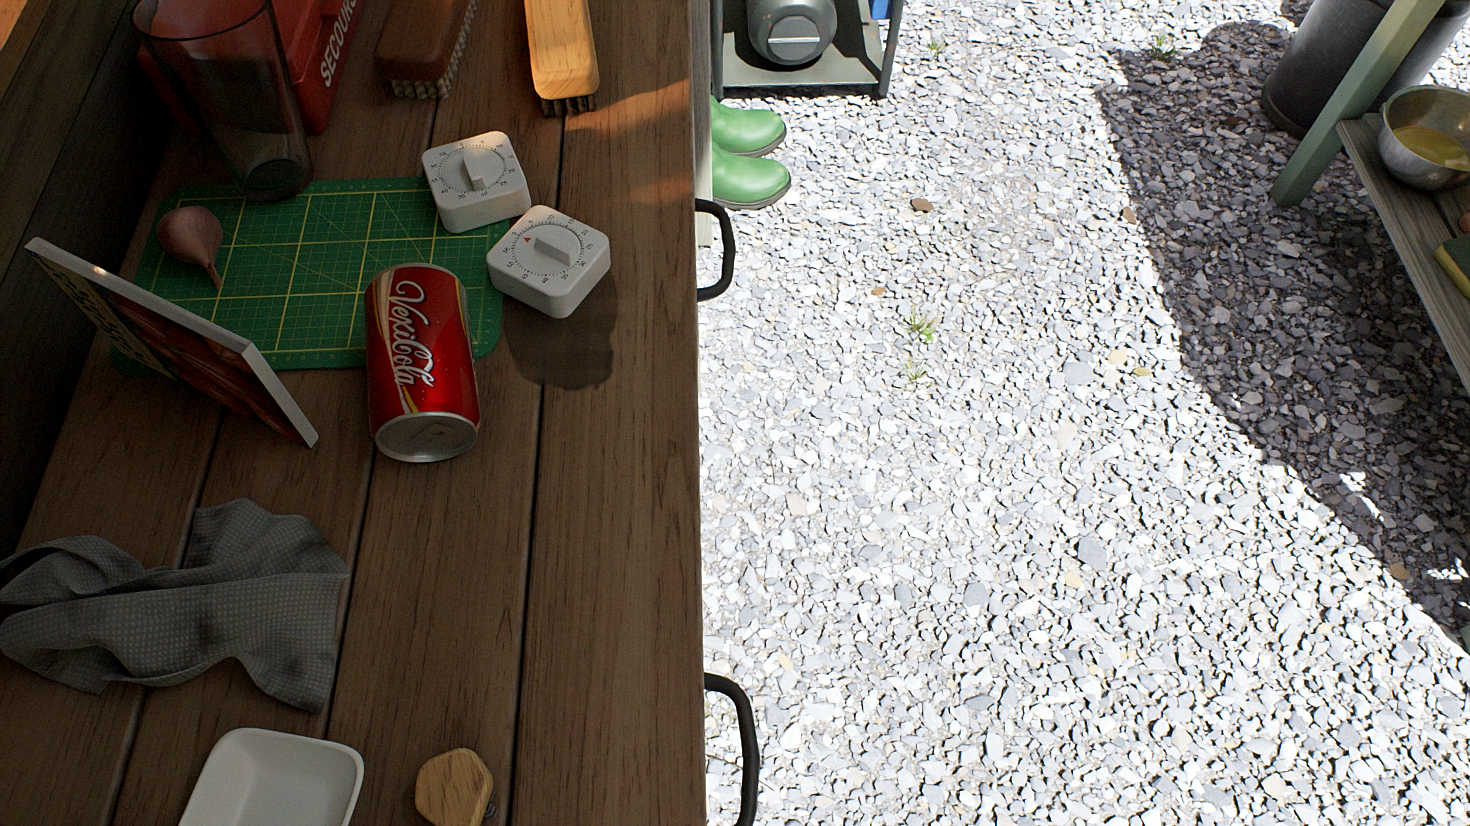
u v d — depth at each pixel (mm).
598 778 544
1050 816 1338
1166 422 1677
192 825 512
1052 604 1496
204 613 550
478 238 745
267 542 592
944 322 1775
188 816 510
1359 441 1645
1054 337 1765
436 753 552
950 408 1692
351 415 668
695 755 550
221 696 570
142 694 573
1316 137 1778
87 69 727
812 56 1997
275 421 640
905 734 1398
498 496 635
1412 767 1381
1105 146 1999
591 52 791
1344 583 1522
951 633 1477
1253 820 1338
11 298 642
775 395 1696
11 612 597
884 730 1401
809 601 1504
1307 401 1688
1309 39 1895
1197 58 2149
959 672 1454
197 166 791
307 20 772
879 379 1708
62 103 697
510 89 835
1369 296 1803
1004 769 1383
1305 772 1379
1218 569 1533
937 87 2101
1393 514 1582
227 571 570
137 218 788
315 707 562
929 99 2082
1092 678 1435
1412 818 1337
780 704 1423
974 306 1793
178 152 800
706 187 1737
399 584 605
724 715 1413
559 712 563
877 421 1667
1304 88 1936
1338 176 1966
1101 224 1891
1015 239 1878
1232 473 1619
